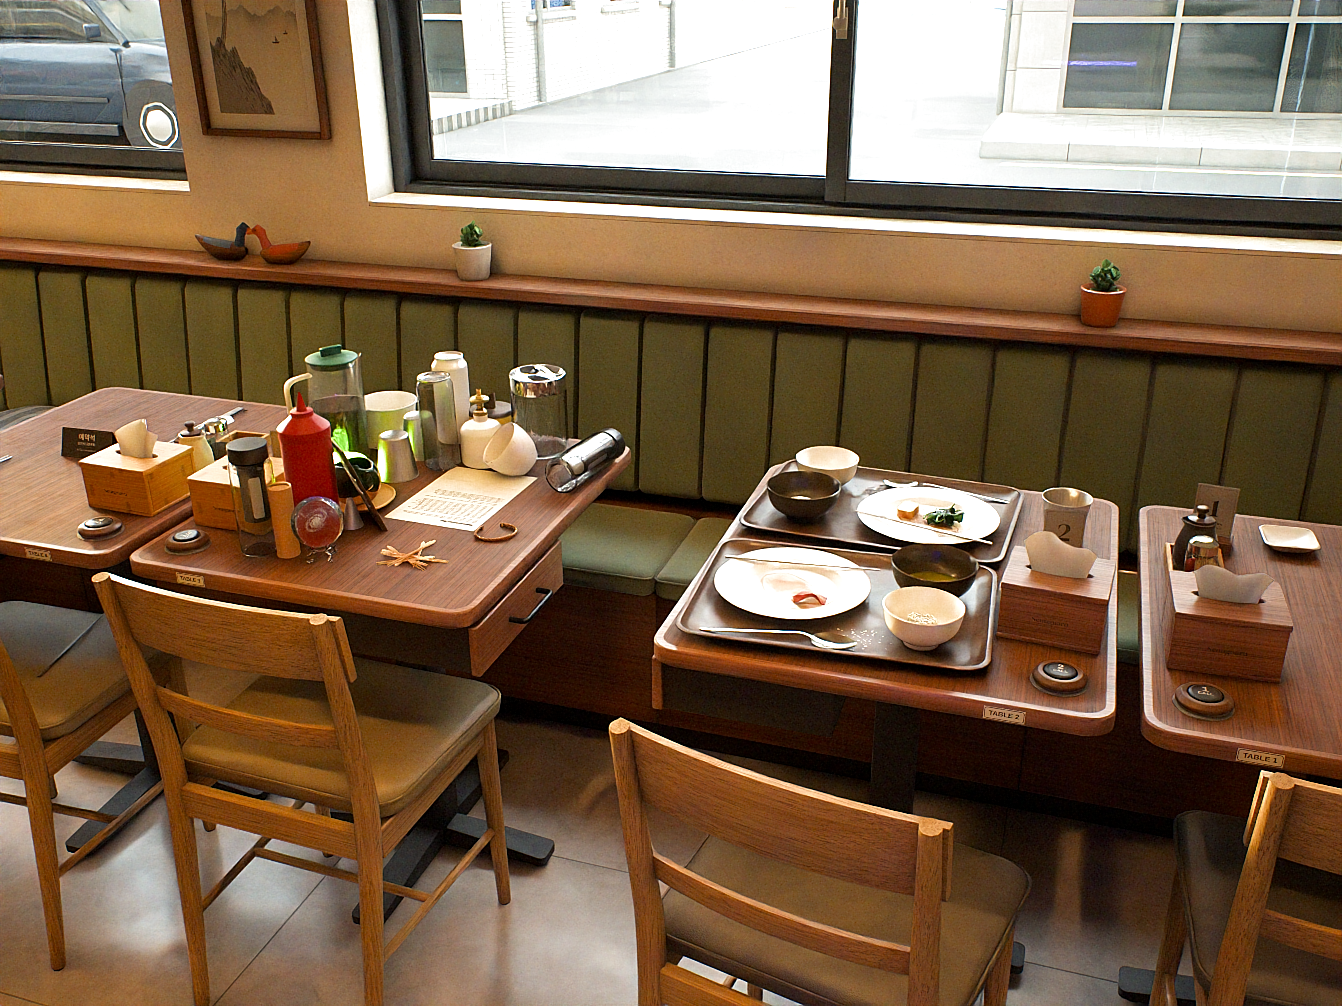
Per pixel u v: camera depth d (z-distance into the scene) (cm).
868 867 129.3
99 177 326.0
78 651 222.4
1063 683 155.4
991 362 248.7
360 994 208.0
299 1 276.9
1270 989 148.3
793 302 260.2
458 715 202.1
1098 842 241.4
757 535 199.5
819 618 173.7
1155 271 241.9
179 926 223.1
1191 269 239.6
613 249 276.4
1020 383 246.6
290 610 287.3
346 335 293.4
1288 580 183.4
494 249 285.8
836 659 164.2
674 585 248.1
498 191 293.0
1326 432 231.3
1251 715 151.4
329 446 195.6
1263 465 235.9
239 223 305.4
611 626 259.8
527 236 281.9
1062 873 233.4
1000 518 203.5
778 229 262.6
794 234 261.9
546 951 216.4
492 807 217.1
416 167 302.9
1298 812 130.6
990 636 165.8
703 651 166.5
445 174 301.1
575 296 269.8
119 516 208.9
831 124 264.0
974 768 244.8
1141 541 196.0
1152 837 242.6
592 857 238.8
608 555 256.5
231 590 188.7
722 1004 153.3
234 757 192.8
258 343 301.3
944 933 156.2
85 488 211.4
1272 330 237.1
